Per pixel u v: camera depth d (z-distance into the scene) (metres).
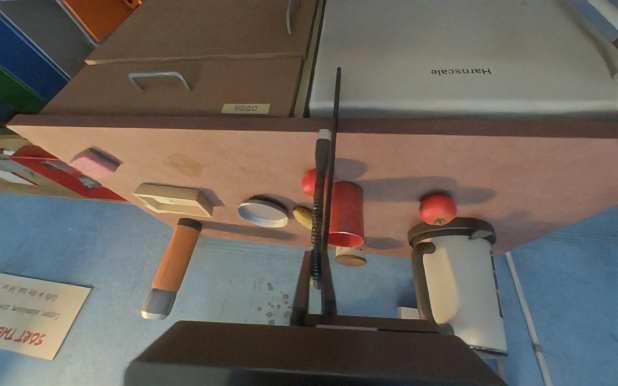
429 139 0.288
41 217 0.985
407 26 0.419
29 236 0.942
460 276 0.415
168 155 0.406
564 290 0.640
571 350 0.575
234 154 0.375
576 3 0.554
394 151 0.315
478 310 0.387
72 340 0.722
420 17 0.429
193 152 0.387
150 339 0.698
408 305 0.665
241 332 0.067
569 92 0.297
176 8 0.598
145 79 0.444
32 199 1.043
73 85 0.464
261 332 0.067
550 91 0.301
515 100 0.301
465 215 0.440
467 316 0.389
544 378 0.546
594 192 0.330
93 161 0.421
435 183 0.365
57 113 0.420
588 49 0.333
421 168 0.338
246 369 0.053
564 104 0.291
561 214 0.390
